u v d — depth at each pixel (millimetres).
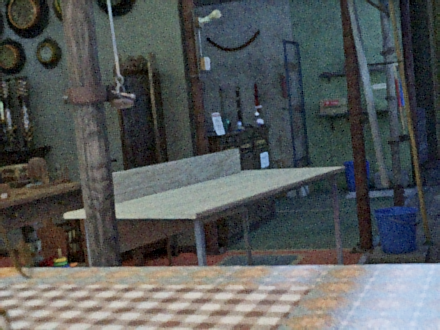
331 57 8022
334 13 7955
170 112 5220
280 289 1083
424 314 898
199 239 2264
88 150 1640
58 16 5448
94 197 1649
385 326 867
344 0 4654
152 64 4871
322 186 8228
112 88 1719
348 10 4654
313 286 1085
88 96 1622
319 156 8201
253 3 8288
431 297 968
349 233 5457
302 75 8169
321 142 8174
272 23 8231
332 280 1109
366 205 4761
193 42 5089
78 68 1623
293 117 8264
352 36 4670
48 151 5654
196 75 5107
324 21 8006
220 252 5165
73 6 1611
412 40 10584
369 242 4781
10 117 5561
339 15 7937
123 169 5421
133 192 2736
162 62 5199
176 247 5222
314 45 8078
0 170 3686
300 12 8095
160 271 1293
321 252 4885
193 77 5110
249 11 8317
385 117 7875
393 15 4702
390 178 7700
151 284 1201
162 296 1111
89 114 1631
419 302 950
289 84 7908
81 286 1233
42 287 1255
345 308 956
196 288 1140
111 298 1130
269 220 6379
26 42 5616
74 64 1624
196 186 2976
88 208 1659
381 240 4479
